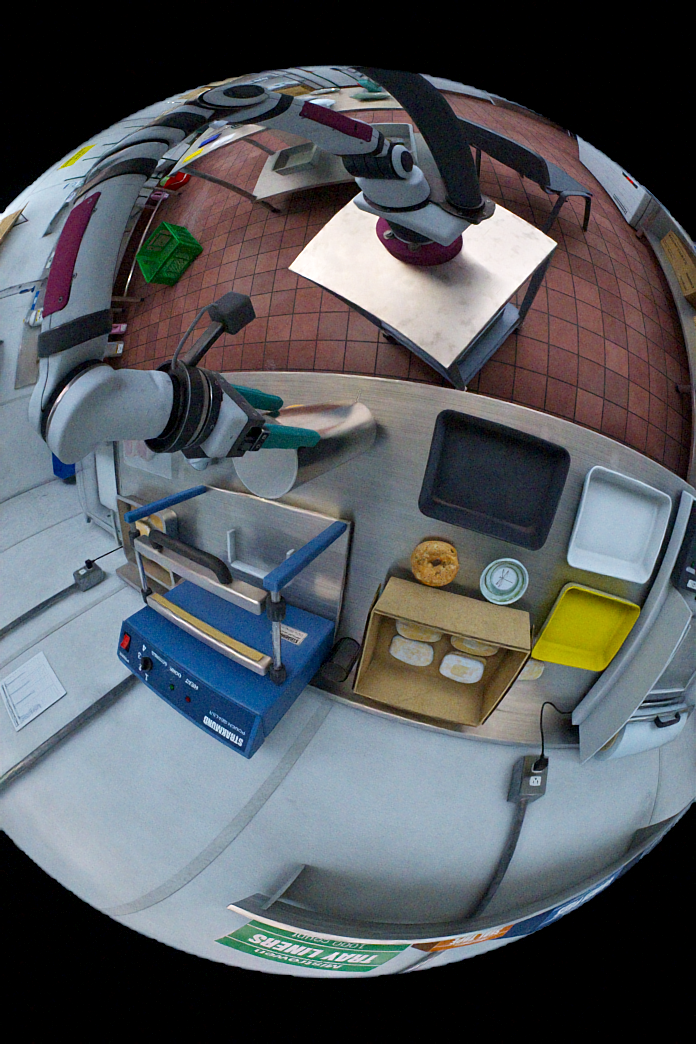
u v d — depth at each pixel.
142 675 0.521
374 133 0.088
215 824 0.329
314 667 0.630
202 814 0.344
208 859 0.233
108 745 0.410
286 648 0.601
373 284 0.497
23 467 1.587
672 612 0.278
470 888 0.151
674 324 0.409
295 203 1.098
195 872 0.183
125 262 1.656
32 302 0.900
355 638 0.729
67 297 0.069
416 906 0.135
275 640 0.462
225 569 0.453
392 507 0.590
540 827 0.260
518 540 0.474
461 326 0.467
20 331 0.969
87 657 0.626
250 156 0.900
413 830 0.356
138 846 0.186
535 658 0.507
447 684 0.646
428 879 0.215
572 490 0.434
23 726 0.276
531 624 0.537
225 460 0.719
